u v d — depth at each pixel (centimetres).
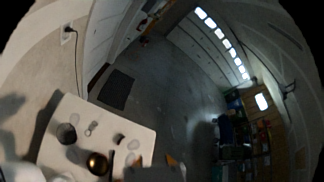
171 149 175.0
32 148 24.9
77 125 38.7
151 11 98.4
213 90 441.3
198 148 221.6
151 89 195.5
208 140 260.0
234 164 356.3
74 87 67.8
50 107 40.6
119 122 52.2
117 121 51.8
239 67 371.4
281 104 203.6
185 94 263.0
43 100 30.8
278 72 139.5
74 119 38.3
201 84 364.9
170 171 10.0
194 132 231.0
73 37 30.3
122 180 8.7
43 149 24.2
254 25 111.2
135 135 55.2
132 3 67.0
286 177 116.2
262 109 362.6
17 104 11.1
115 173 41.9
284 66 88.3
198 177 191.8
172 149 176.3
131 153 50.3
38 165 19.6
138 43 228.3
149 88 193.3
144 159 53.2
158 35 323.7
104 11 45.0
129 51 197.6
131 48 205.1
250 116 430.3
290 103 119.4
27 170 6.0
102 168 35.4
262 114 362.2
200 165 207.6
